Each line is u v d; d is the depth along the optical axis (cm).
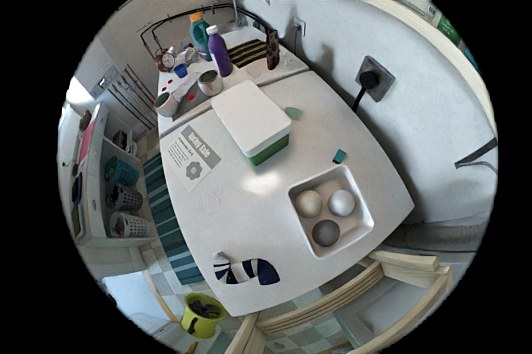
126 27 50.2
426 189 37.6
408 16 6.8
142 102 136.9
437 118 25.8
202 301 86.4
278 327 24.0
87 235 35.5
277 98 53.3
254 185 42.5
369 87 39.9
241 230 38.1
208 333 58.5
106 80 62.5
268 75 58.3
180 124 52.5
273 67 58.2
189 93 56.8
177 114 52.9
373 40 31.9
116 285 77.0
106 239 53.1
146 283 94.5
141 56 90.8
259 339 19.2
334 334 75.8
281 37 76.0
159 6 57.0
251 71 59.7
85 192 48.2
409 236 38.0
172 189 42.2
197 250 35.6
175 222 127.0
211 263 34.3
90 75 42.8
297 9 48.6
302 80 56.8
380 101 44.6
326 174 37.2
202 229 38.0
